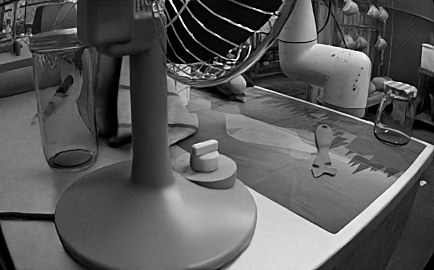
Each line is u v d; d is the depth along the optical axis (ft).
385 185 1.321
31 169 1.364
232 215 1.030
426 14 10.005
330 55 3.065
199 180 1.124
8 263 1.294
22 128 1.815
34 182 1.264
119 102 1.612
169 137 1.703
